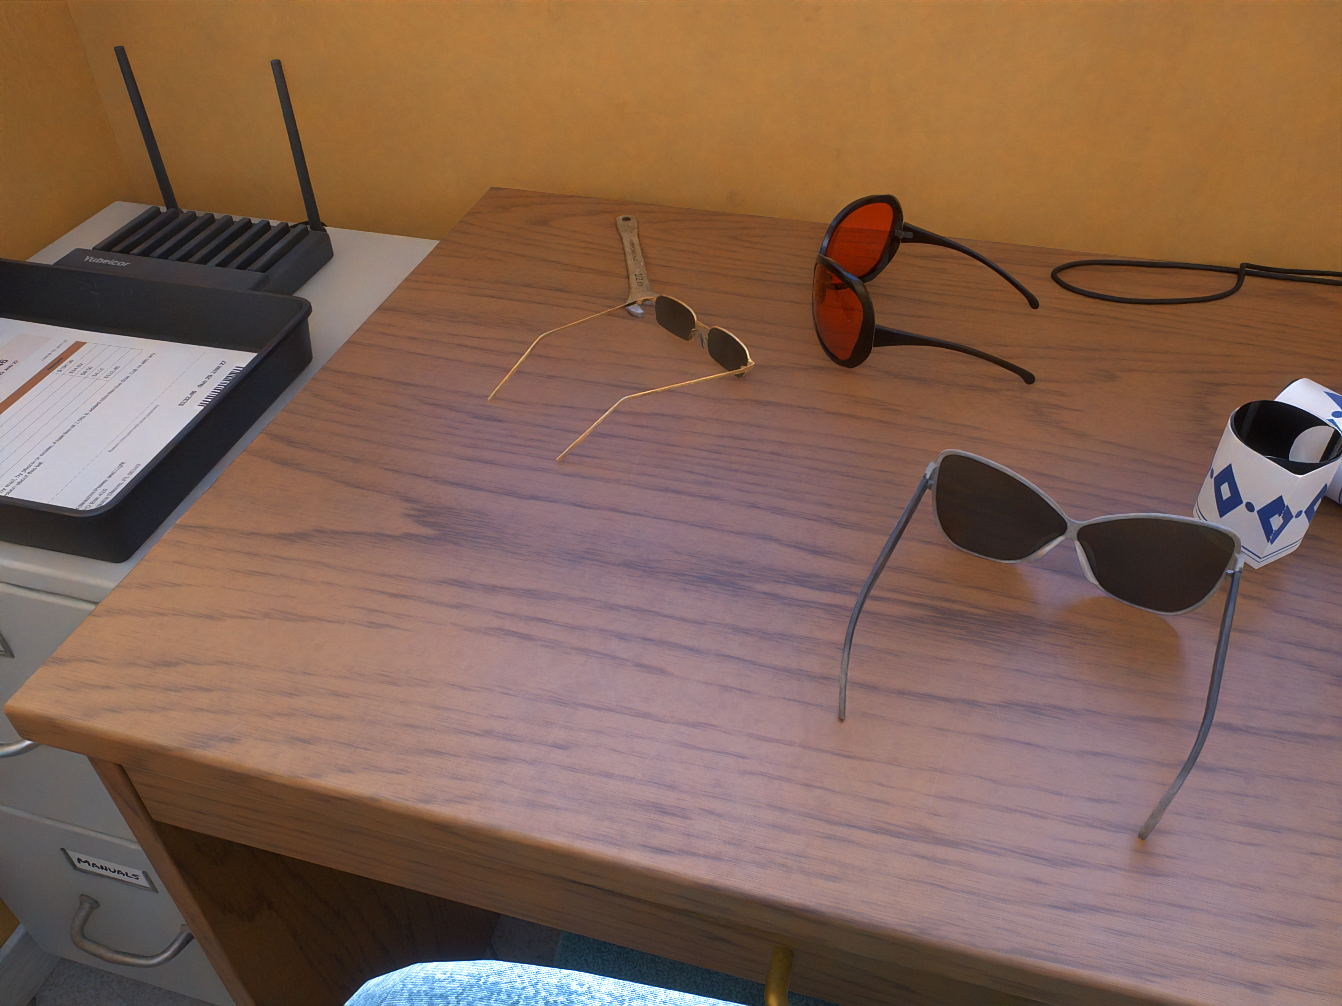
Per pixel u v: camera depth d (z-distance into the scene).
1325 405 0.596
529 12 0.891
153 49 1.012
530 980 0.261
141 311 0.869
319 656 0.535
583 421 0.681
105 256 0.913
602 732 0.497
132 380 0.822
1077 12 0.780
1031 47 0.803
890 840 0.452
